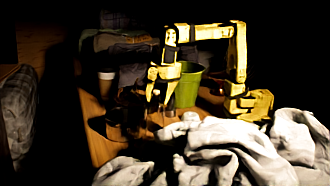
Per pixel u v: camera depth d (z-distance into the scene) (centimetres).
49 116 178.6
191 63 86.6
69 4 183.5
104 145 61.4
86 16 190.2
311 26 280.2
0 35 201.8
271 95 72.1
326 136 47.3
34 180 108.7
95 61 103.9
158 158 49.2
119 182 41.1
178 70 63.9
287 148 45.1
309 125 49.7
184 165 39.3
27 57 170.1
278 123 49.0
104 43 104.9
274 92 96.2
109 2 198.7
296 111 54.4
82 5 188.4
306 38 287.4
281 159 40.0
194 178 36.8
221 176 36.0
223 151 38.8
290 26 314.0
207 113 79.4
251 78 96.4
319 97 77.3
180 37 62.1
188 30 62.1
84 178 158.3
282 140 46.2
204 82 102.5
